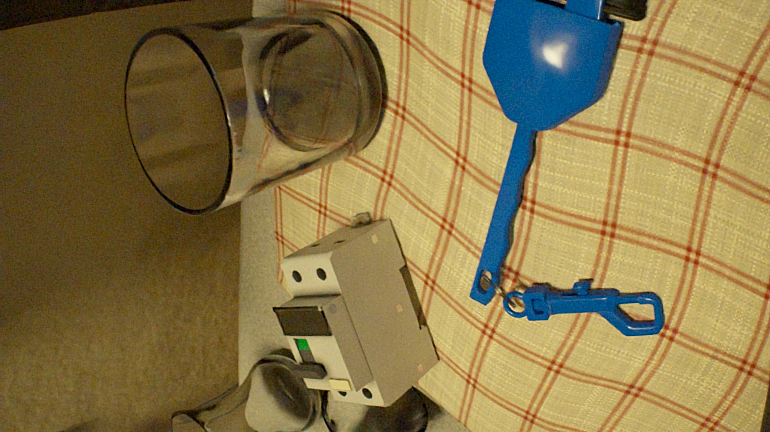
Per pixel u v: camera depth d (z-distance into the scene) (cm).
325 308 27.1
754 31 18.2
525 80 22.7
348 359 27.6
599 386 26.7
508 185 25.3
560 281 26.4
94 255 40.5
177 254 47.5
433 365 32.0
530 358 28.7
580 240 25.1
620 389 26.1
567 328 26.9
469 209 28.0
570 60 21.3
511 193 25.3
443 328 31.6
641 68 21.2
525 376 29.3
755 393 22.0
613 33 20.3
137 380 49.3
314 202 34.3
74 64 33.3
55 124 34.0
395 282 30.7
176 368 53.0
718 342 22.3
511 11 22.1
